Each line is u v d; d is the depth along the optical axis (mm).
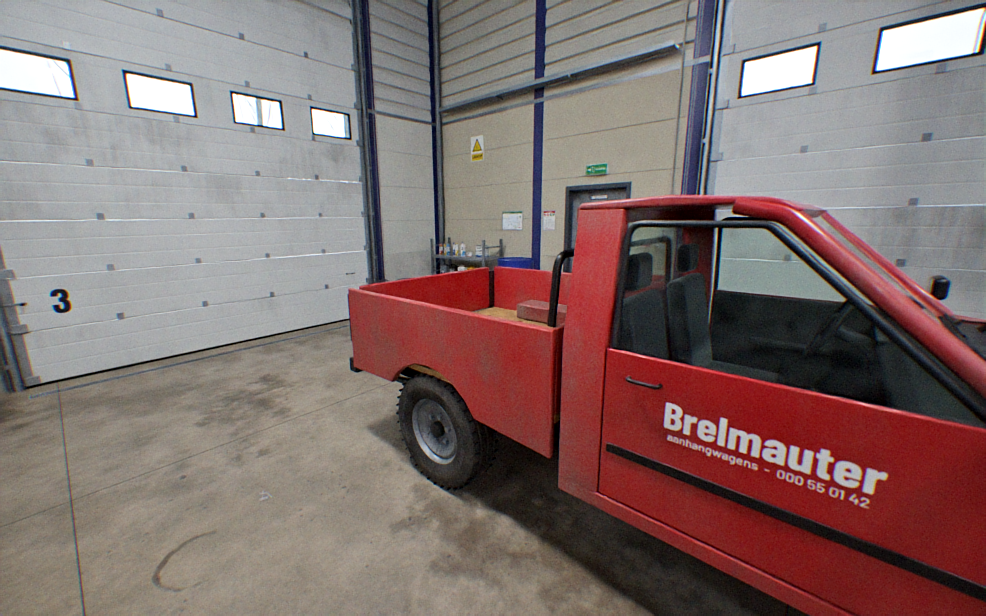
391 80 6863
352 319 2895
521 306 3582
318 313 6384
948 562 1016
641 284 1828
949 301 3630
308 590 1841
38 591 1857
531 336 1808
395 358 2593
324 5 5887
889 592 1104
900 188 3724
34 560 2029
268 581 1890
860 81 3790
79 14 4073
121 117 4402
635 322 1757
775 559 1282
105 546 2110
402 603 1771
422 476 2642
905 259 3772
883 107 3716
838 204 4029
